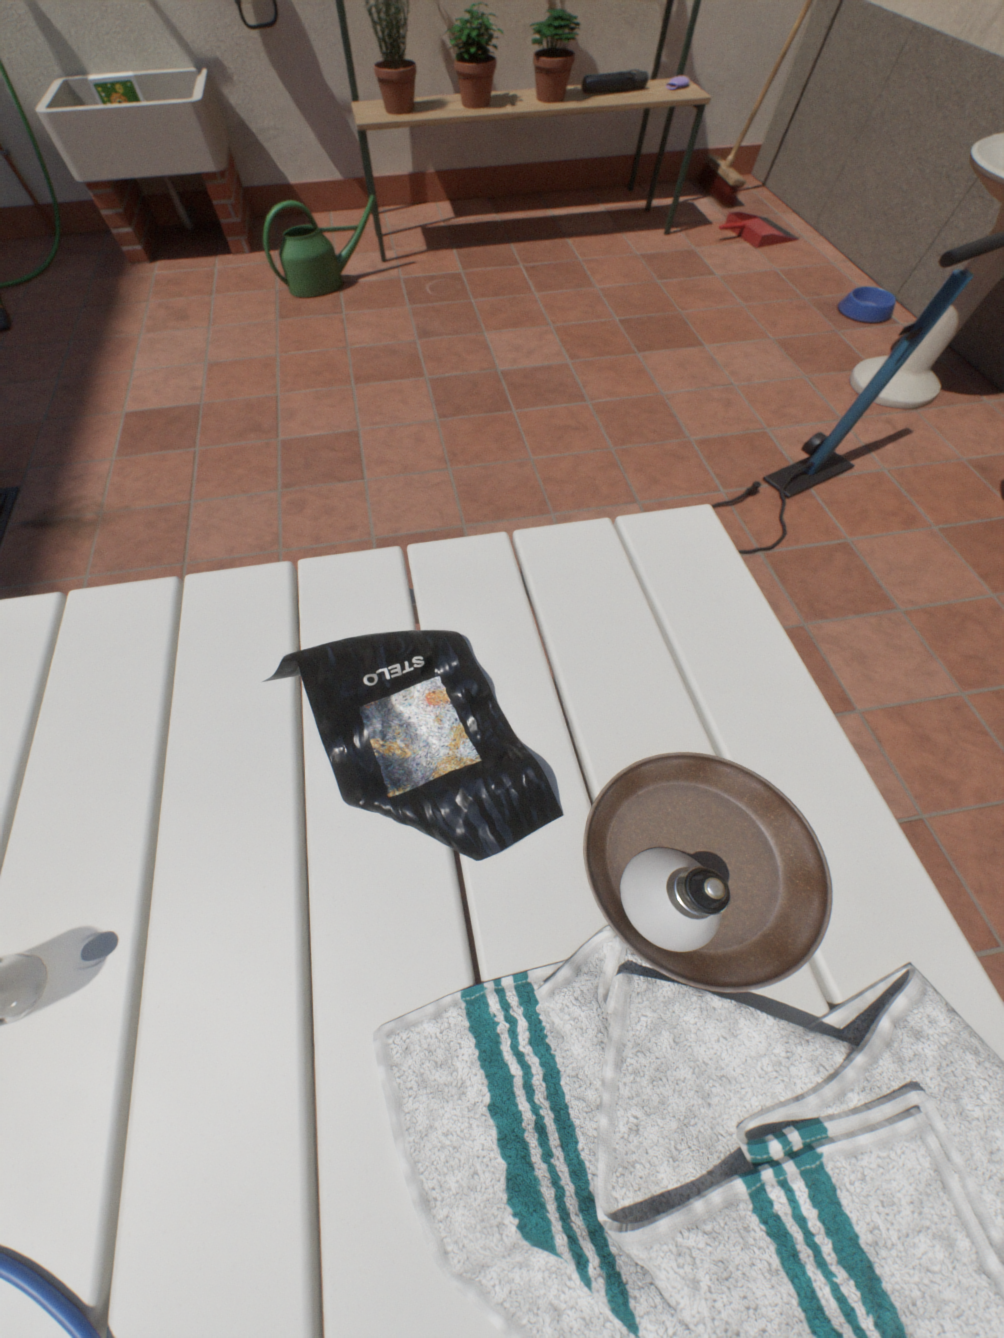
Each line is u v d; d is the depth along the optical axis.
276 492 1.512
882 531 1.407
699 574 0.464
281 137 2.184
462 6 1.944
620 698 0.404
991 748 1.101
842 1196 0.241
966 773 1.075
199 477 1.546
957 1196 0.239
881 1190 0.241
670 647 0.436
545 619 0.442
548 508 1.464
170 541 1.421
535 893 0.336
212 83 2.014
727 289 2.043
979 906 0.953
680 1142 0.256
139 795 0.371
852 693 1.168
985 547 1.374
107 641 0.436
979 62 1.591
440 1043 0.294
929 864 0.989
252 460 1.580
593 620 0.441
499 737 0.387
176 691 0.412
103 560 1.389
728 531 1.415
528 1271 0.249
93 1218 0.264
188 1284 0.252
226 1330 0.244
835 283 2.055
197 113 1.806
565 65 1.769
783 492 1.454
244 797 0.369
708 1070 0.275
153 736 0.393
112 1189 0.271
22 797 0.371
